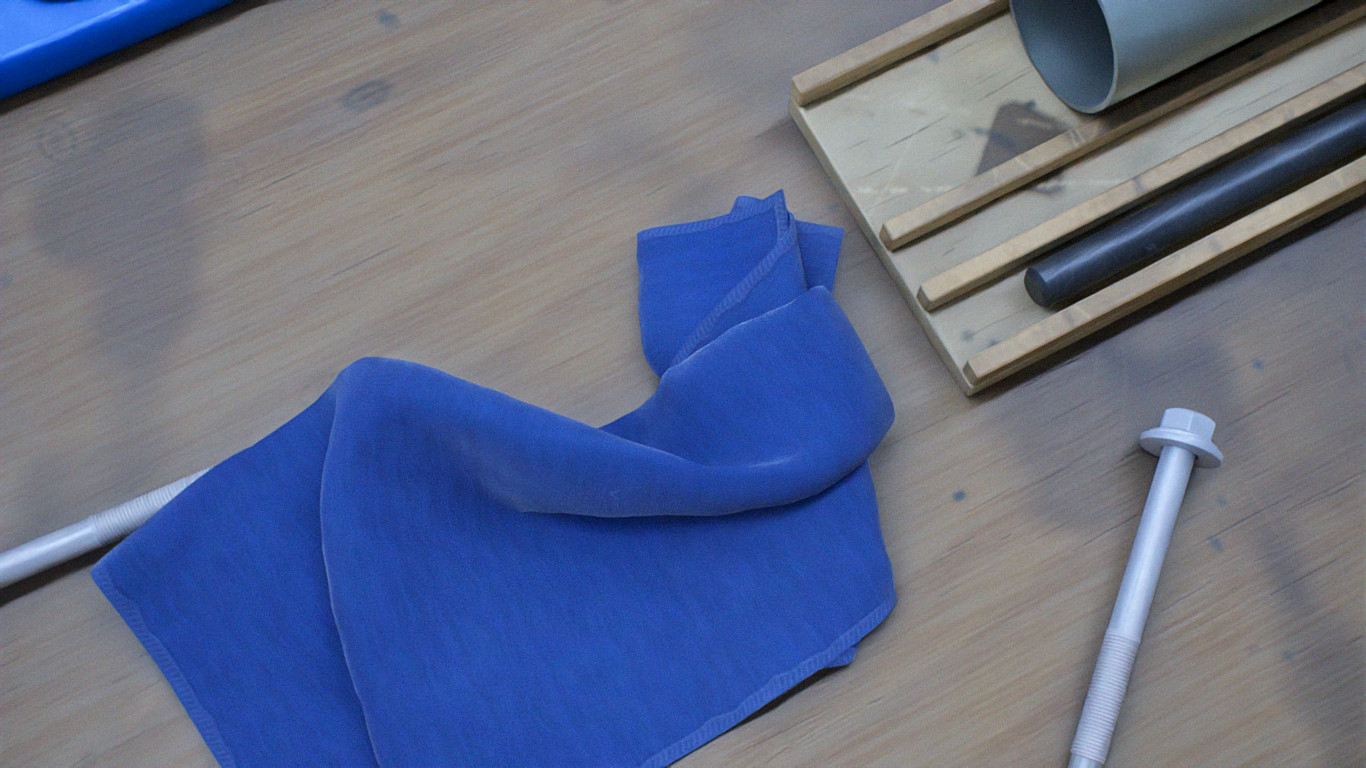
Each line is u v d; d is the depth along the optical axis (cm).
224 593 36.5
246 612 36.5
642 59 42.1
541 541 37.5
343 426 35.7
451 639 35.7
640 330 38.8
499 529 37.5
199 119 41.5
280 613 36.4
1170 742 36.3
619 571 37.3
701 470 34.6
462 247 40.3
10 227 40.4
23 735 36.3
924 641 37.1
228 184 40.9
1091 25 41.2
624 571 37.3
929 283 38.0
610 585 37.2
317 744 36.0
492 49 42.2
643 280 39.1
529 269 40.1
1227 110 40.5
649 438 37.8
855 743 36.3
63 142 41.2
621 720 36.1
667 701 36.4
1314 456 38.6
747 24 42.5
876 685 36.7
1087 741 35.5
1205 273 39.8
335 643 36.3
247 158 41.1
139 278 40.0
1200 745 36.3
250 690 36.4
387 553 35.8
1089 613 37.3
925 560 37.7
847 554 36.1
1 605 37.3
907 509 38.1
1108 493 38.2
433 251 40.3
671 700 36.4
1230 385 39.2
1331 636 37.1
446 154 41.2
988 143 40.2
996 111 40.5
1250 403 39.0
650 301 38.7
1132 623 36.1
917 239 39.3
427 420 35.5
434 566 36.3
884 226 38.5
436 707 35.2
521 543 37.5
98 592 37.4
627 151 41.2
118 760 36.1
